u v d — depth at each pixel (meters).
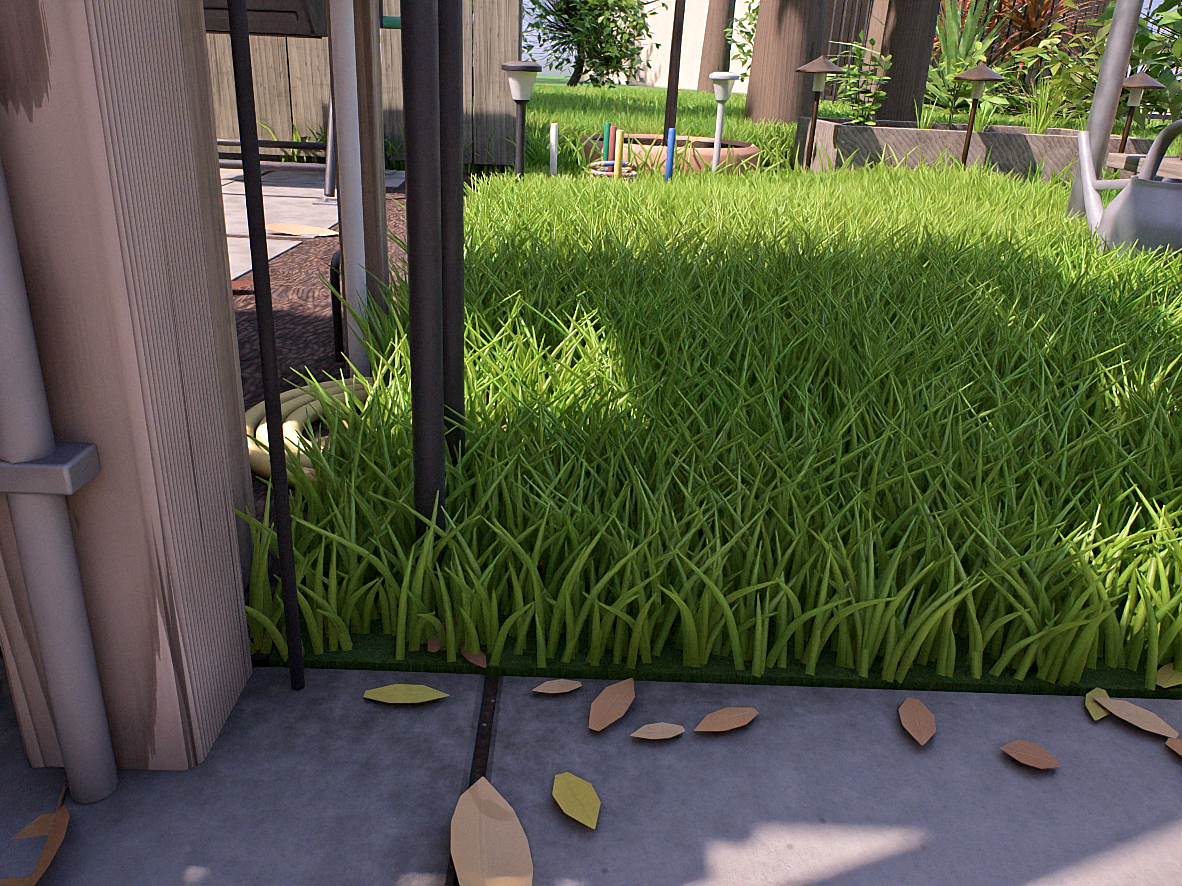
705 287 0.997
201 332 0.441
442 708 0.512
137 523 0.406
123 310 0.371
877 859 0.427
